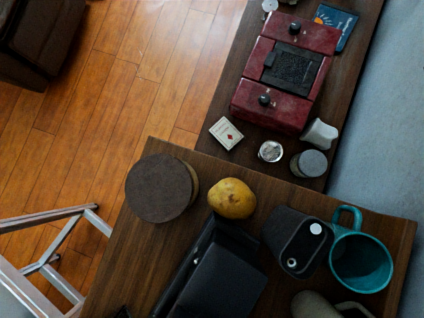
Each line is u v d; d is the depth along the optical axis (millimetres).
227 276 274
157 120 1343
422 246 316
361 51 648
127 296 397
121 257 407
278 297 370
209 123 669
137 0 1466
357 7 666
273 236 308
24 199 1369
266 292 373
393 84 503
